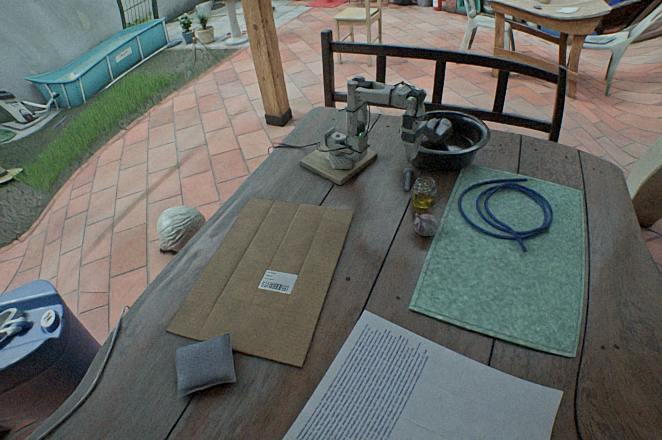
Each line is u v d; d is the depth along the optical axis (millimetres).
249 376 653
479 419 553
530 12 2524
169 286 818
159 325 745
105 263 1982
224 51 4301
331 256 831
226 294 783
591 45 2873
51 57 4334
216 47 4489
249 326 722
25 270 1995
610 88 3118
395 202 947
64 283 1892
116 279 1891
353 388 619
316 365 657
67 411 592
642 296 650
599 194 894
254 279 805
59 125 3714
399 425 567
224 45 4523
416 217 899
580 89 3068
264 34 2381
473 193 936
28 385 875
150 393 635
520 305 695
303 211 950
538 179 953
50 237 2208
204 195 2333
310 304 745
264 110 3095
